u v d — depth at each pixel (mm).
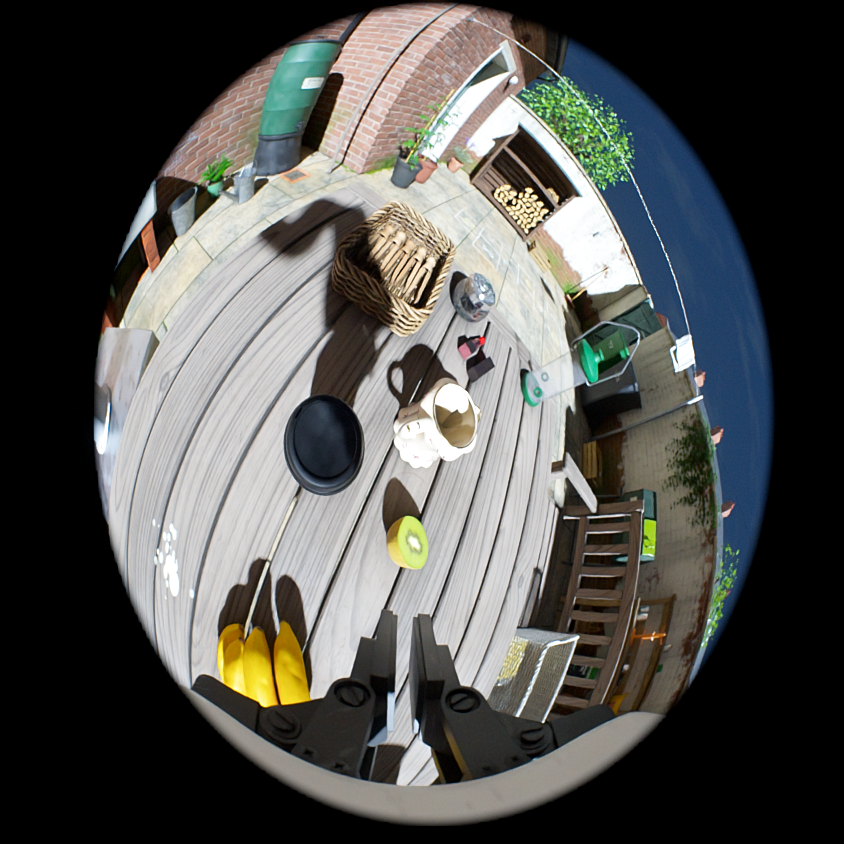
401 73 539
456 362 381
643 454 1882
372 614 208
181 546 91
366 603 209
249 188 678
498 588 319
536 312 2506
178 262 417
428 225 372
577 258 3293
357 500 239
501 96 1392
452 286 432
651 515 1143
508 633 306
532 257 3251
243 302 196
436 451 223
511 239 2904
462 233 2001
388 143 1293
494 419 407
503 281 2196
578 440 2384
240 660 69
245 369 191
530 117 1649
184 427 127
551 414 544
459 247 1869
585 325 4040
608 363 2532
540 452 471
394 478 272
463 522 312
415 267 345
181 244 407
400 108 914
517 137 2060
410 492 279
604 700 472
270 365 212
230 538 141
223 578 120
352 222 326
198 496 126
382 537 244
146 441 78
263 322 214
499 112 1800
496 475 372
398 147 1467
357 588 210
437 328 375
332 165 1150
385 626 59
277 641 111
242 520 157
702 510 784
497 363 448
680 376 1582
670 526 1147
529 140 1919
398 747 129
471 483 337
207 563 111
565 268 3589
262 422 205
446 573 276
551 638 505
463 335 410
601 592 638
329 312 270
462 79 809
